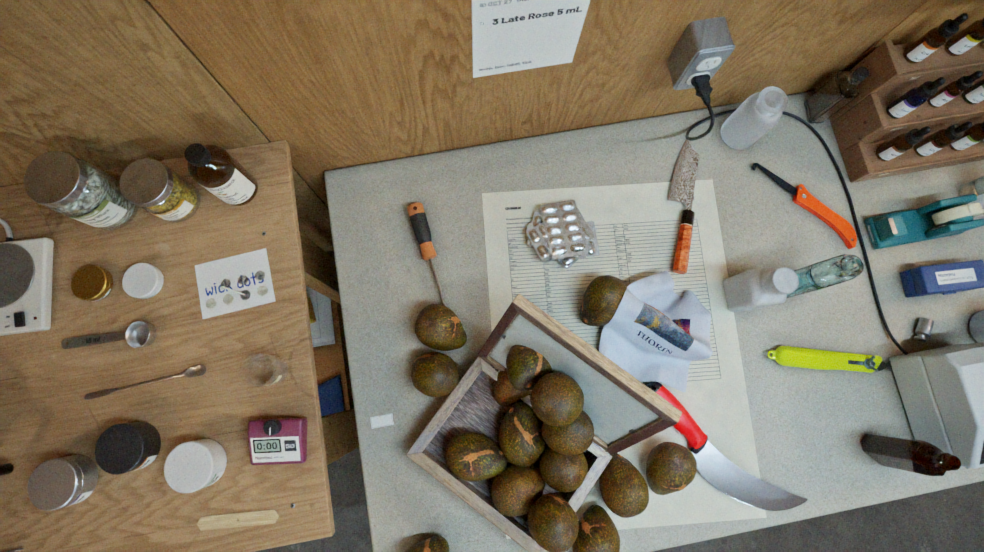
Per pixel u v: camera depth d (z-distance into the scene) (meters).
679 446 0.852
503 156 1.019
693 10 0.729
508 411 0.868
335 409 1.411
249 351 0.801
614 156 1.022
